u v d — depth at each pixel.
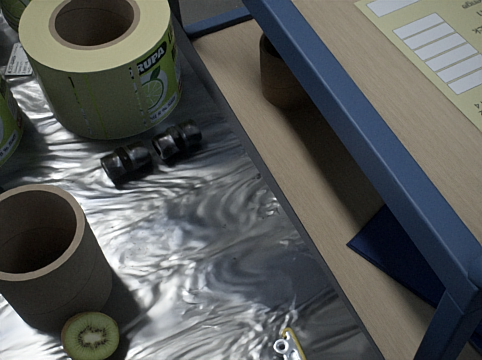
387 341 0.853
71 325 0.553
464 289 0.485
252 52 1.150
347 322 0.588
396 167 0.530
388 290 0.892
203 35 1.180
